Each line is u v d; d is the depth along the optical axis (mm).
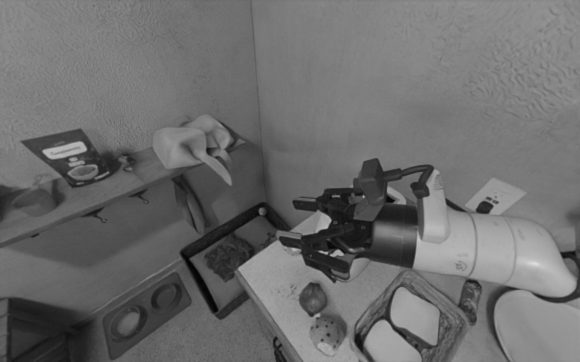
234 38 940
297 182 1297
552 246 185
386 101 658
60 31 629
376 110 697
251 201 1706
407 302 548
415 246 220
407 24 529
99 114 785
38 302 1042
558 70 396
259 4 872
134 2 689
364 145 798
